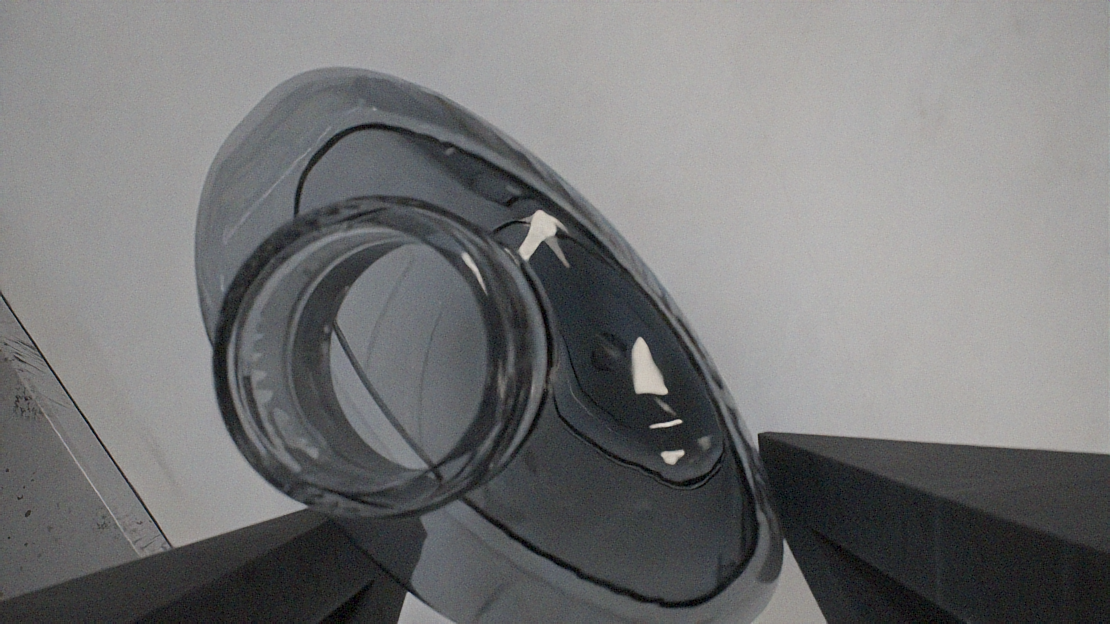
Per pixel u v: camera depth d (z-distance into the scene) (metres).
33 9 0.292
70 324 0.282
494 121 0.261
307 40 0.273
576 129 0.256
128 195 0.281
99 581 0.072
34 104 0.289
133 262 0.280
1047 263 0.232
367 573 0.100
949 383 0.234
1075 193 0.231
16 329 0.280
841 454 0.088
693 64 0.251
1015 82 0.236
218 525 0.269
